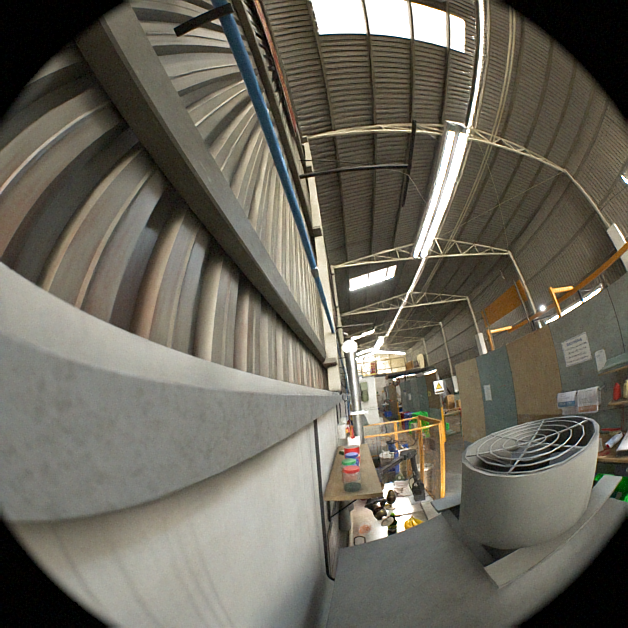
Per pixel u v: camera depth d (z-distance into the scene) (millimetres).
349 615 98
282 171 428
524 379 1945
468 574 78
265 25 532
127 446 52
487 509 138
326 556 383
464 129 585
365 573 212
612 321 522
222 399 131
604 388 549
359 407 1740
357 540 837
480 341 9840
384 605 99
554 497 66
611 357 514
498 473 152
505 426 2241
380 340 4474
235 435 136
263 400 199
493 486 148
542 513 66
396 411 11157
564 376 1187
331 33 1197
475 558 99
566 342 1192
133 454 53
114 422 50
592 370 762
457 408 8028
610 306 542
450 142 683
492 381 2771
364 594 147
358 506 1320
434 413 5534
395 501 1283
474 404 3333
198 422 101
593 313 781
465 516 174
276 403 233
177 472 73
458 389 4071
